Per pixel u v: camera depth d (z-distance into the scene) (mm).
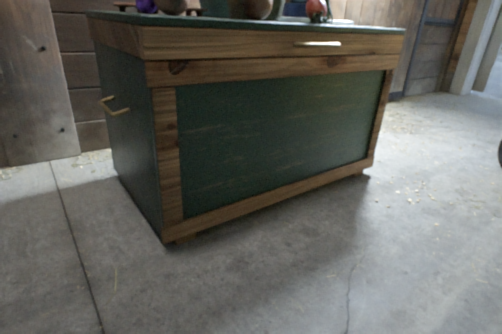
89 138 1300
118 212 938
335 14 1758
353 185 1179
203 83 674
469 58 2807
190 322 616
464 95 2946
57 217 899
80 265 737
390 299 696
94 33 867
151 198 793
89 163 1221
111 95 901
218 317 630
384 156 1458
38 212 916
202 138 733
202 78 666
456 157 1497
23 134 1139
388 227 945
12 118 1101
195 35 622
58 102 1167
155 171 714
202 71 660
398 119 2055
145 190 825
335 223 949
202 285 702
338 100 986
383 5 1977
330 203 1052
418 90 2844
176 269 742
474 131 1903
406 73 2451
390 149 1546
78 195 1011
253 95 776
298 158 976
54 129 1192
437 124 1998
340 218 975
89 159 1252
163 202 726
